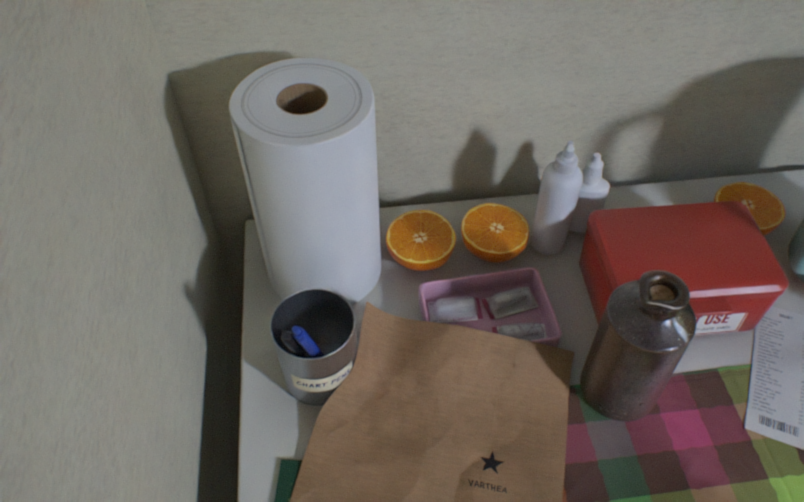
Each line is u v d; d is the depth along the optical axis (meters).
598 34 0.685
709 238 0.669
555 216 0.707
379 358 0.654
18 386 0.314
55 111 0.385
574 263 0.749
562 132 0.777
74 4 0.430
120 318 0.459
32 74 0.360
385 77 0.691
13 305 0.316
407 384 0.646
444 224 0.741
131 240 0.499
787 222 0.789
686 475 0.599
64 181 0.388
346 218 0.617
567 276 0.737
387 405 0.639
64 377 0.364
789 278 0.738
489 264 0.747
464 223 0.741
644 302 0.530
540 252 0.755
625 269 0.645
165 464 0.530
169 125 0.645
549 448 0.613
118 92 0.501
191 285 0.672
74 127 0.411
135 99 0.543
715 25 0.695
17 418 0.310
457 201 0.807
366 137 0.574
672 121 0.786
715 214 0.690
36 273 0.343
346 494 0.583
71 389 0.371
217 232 0.826
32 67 0.361
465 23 0.657
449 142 0.766
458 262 0.749
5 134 0.324
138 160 0.535
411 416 0.632
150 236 0.548
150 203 0.557
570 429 0.626
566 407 0.638
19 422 0.312
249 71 0.666
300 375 0.597
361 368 0.636
